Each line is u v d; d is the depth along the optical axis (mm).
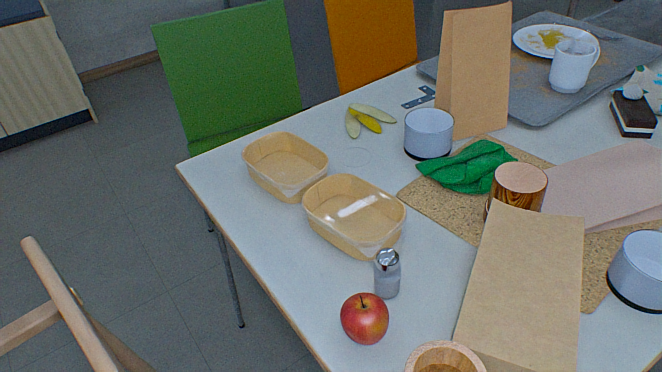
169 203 2023
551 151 939
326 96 2380
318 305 700
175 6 3004
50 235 1920
